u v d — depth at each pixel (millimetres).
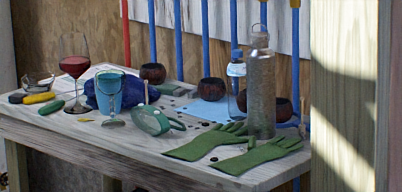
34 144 3375
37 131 3346
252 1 3371
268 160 2897
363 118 1915
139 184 3071
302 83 3343
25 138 3400
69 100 3387
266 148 2951
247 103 3042
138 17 3752
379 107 1897
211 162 2907
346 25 1888
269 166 2868
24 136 3401
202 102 3359
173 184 2970
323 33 1928
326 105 1966
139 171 3056
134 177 3078
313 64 1962
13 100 3408
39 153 4407
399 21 1886
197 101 3369
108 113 3268
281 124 3127
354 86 1911
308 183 3434
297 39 3225
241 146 3008
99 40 3959
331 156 1989
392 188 1980
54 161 4350
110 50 3931
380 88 1887
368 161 1933
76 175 4272
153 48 3666
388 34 1872
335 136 1970
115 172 3132
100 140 3122
